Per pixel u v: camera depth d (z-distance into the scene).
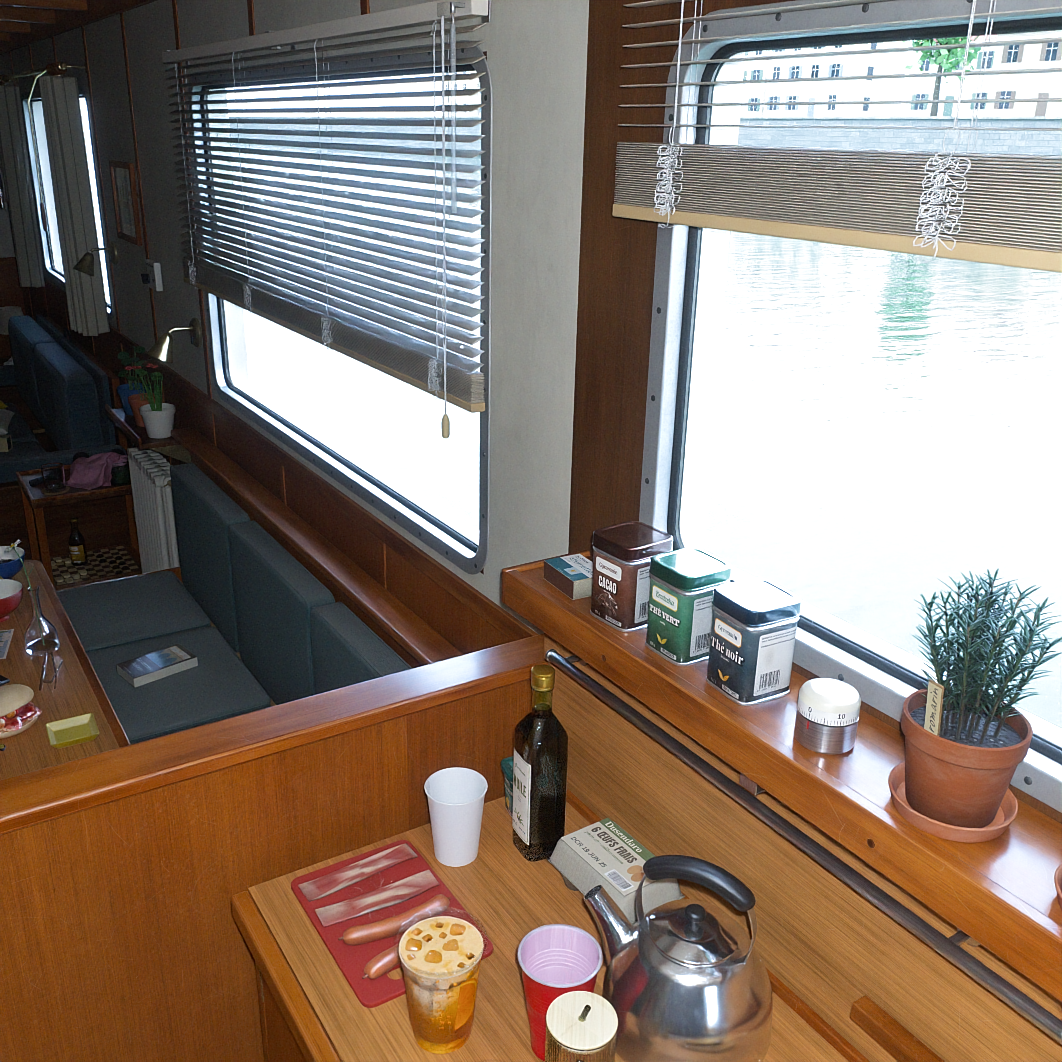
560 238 1.473
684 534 1.455
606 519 1.498
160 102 3.081
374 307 1.941
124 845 1.282
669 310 1.299
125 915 1.314
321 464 2.446
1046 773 0.961
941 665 0.911
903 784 1.004
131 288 3.840
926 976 1.027
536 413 1.609
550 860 1.376
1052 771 0.961
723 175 1.109
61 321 5.339
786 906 1.188
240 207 2.493
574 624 1.338
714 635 1.167
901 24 0.912
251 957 1.442
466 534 2.030
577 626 1.333
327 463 2.412
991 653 0.887
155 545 3.627
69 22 3.851
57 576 3.993
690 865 1.085
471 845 1.408
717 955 1.082
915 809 0.961
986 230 0.864
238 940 1.421
